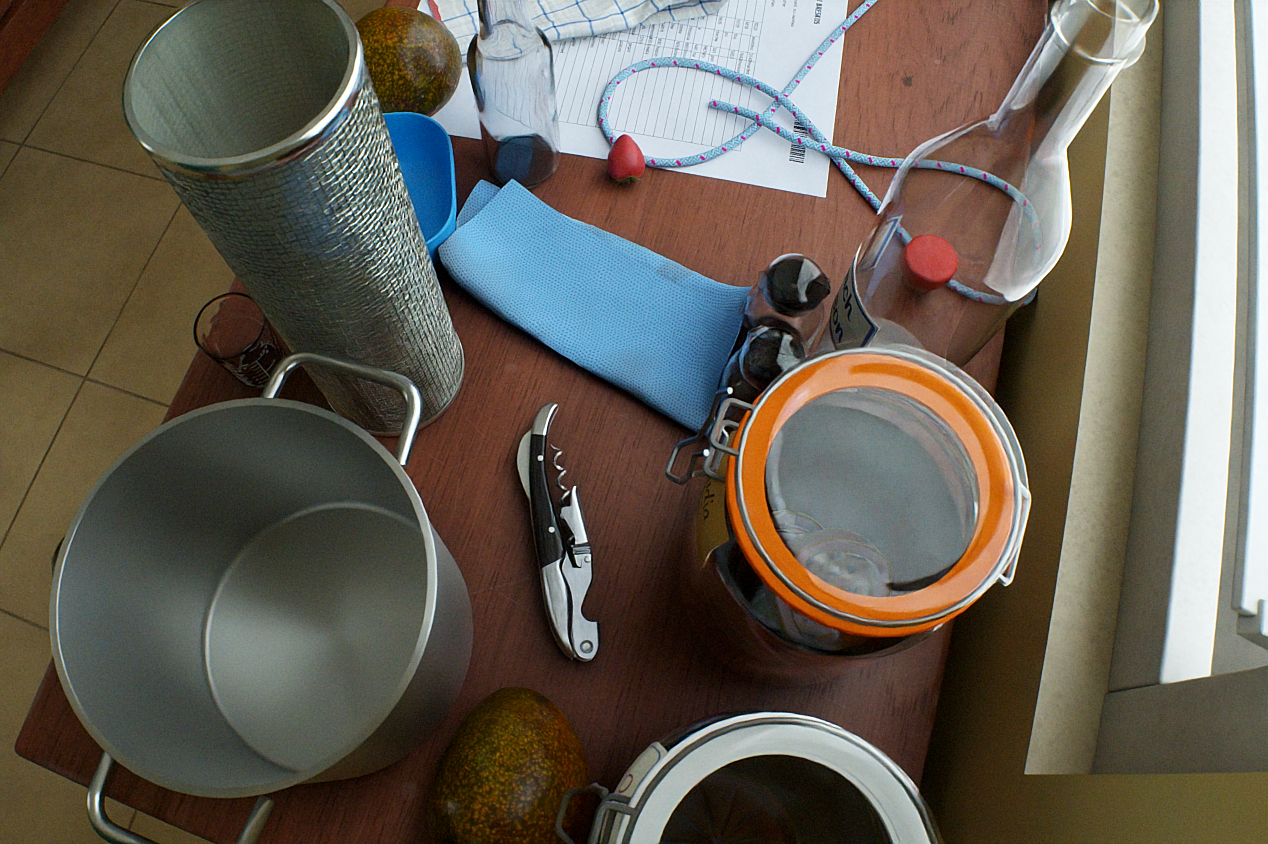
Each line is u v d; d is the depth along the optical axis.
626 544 0.487
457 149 0.578
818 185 0.567
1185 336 0.410
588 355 0.516
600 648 0.468
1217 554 0.367
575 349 0.517
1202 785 0.254
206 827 0.435
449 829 0.374
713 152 0.569
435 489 0.498
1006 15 0.622
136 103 0.296
